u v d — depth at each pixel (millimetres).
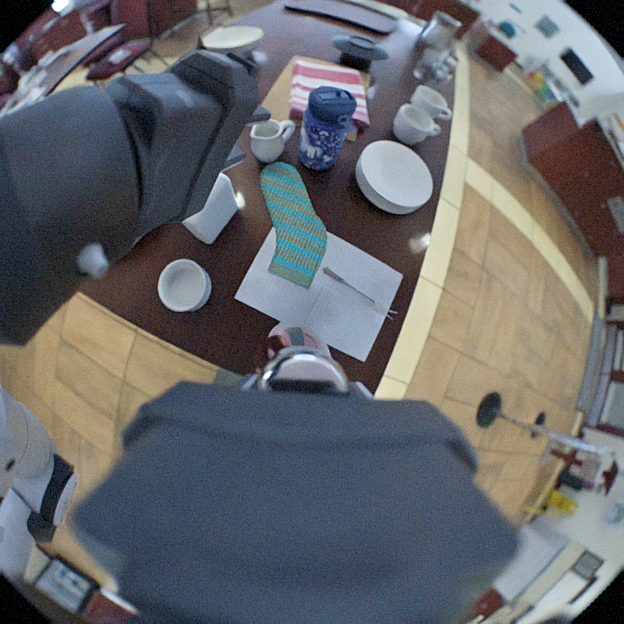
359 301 387
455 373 1303
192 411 55
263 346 179
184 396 63
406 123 350
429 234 409
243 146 363
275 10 371
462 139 1370
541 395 1470
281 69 373
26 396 875
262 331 365
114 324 1036
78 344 991
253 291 364
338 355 381
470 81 1473
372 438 53
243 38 328
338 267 383
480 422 1318
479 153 1393
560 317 1523
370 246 391
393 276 396
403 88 416
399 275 397
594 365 1729
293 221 368
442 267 1295
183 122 68
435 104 393
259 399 69
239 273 361
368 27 409
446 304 1295
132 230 73
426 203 410
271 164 365
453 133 1359
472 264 1332
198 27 1055
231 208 332
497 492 1410
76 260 52
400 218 400
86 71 856
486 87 1520
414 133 363
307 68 363
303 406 67
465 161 1360
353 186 389
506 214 1408
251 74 79
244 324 362
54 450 125
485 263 1351
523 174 1490
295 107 347
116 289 330
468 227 1336
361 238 389
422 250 405
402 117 346
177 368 1088
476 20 824
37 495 73
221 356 356
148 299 340
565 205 1453
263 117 134
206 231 306
